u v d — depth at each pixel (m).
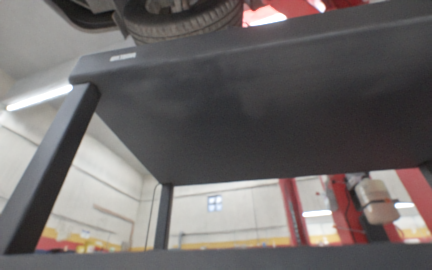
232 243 7.105
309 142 0.525
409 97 0.404
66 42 4.680
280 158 0.587
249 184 8.054
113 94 0.396
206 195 8.395
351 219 2.068
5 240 0.221
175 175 0.671
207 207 8.083
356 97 0.404
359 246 0.153
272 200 7.446
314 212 6.212
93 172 7.255
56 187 0.279
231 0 1.029
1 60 5.038
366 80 0.371
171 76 0.363
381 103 0.417
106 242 7.196
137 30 1.063
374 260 0.147
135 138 0.509
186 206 8.419
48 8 4.119
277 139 0.514
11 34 4.532
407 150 0.556
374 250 0.150
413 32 0.303
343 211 2.121
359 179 2.081
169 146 0.537
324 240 6.309
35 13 4.192
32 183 0.258
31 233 0.241
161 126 0.472
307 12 1.126
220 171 0.650
